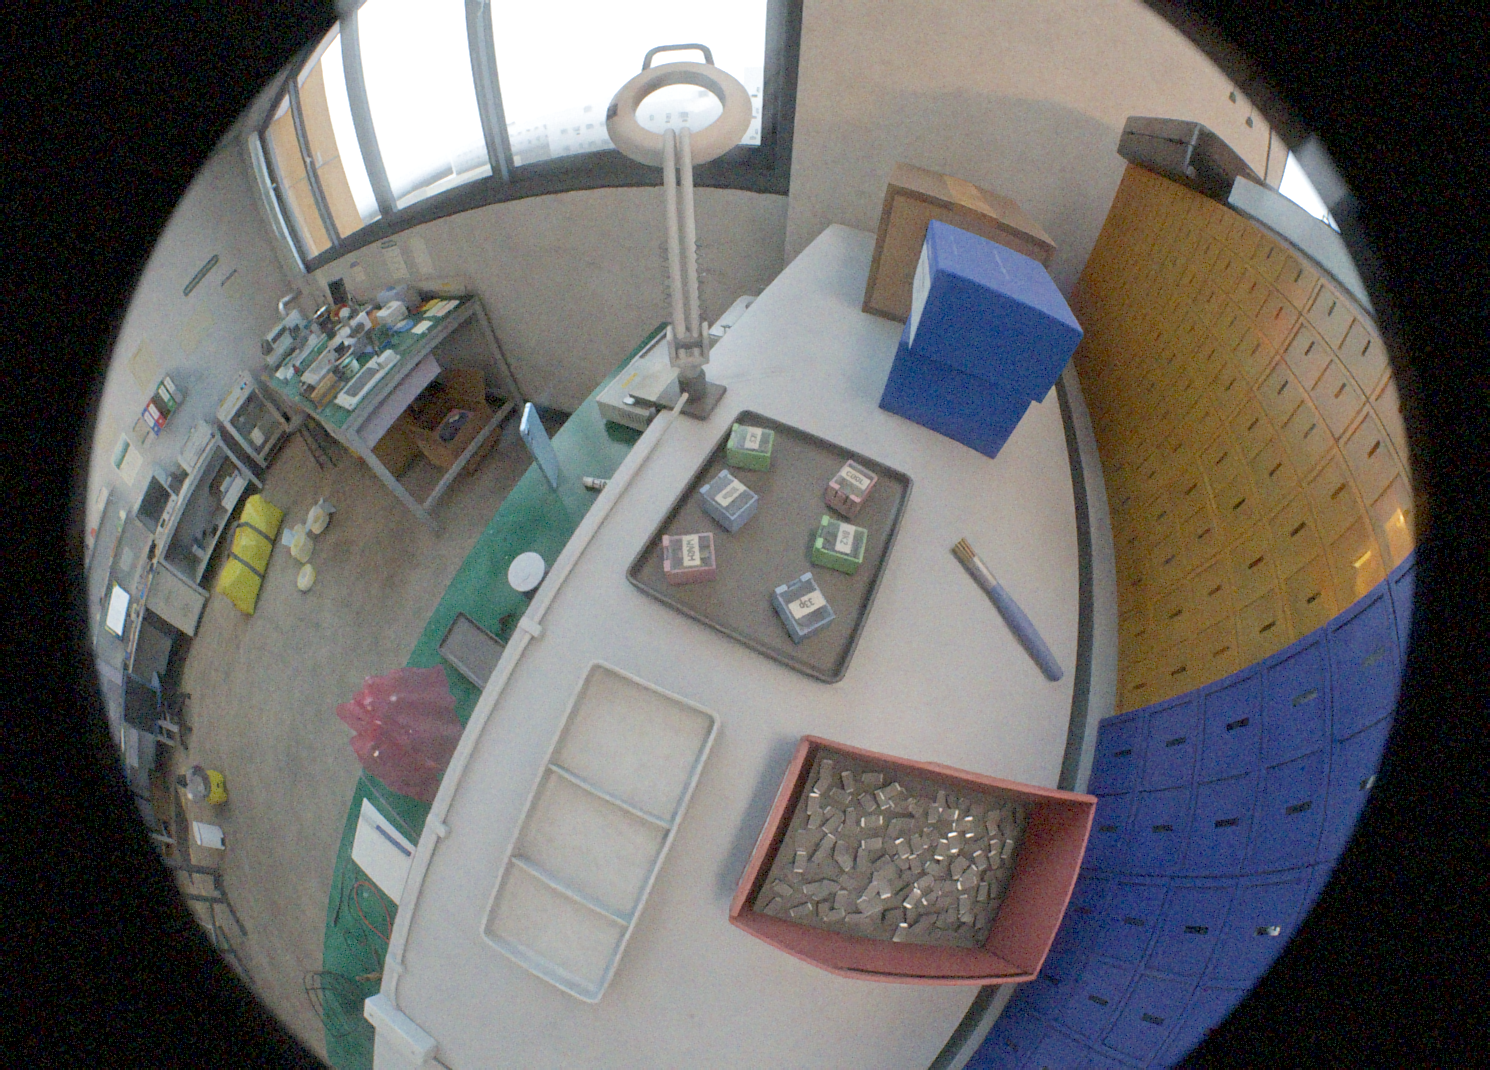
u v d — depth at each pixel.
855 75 0.350
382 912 0.301
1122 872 0.121
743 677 0.240
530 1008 0.117
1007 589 0.271
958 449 0.334
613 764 0.209
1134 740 0.176
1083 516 0.326
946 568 0.278
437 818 0.175
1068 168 0.326
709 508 0.281
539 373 1.589
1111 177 0.286
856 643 0.238
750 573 0.270
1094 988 0.071
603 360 1.387
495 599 0.608
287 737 0.973
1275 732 0.059
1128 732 0.185
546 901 0.162
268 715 0.988
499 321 1.366
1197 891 0.058
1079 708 0.241
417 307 1.255
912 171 0.358
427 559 1.501
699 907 0.173
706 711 0.214
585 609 0.257
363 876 0.328
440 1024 0.082
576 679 0.235
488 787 0.196
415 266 1.165
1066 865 0.124
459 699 0.523
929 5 0.169
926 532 0.292
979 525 0.297
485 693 0.225
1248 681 0.093
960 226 0.298
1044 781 0.202
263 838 0.608
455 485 1.695
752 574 0.269
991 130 0.345
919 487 0.311
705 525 0.286
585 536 0.276
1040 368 0.240
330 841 0.799
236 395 1.228
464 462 1.578
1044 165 0.348
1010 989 0.126
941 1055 0.109
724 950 0.159
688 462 0.315
